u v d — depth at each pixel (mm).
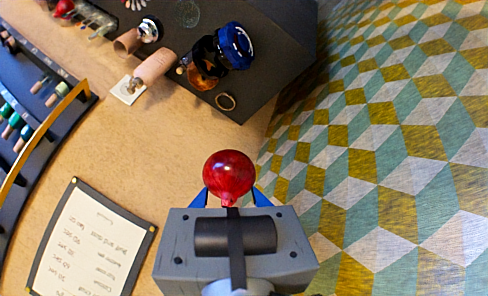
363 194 225
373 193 212
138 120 449
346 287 167
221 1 310
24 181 216
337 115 371
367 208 208
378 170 222
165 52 434
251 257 132
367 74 341
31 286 146
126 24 392
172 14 353
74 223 269
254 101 523
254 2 329
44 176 262
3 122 195
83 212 289
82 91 324
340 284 176
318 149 371
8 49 185
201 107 576
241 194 249
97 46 424
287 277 122
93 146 359
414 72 225
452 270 82
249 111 562
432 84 186
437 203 129
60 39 344
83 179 323
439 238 110
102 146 373
